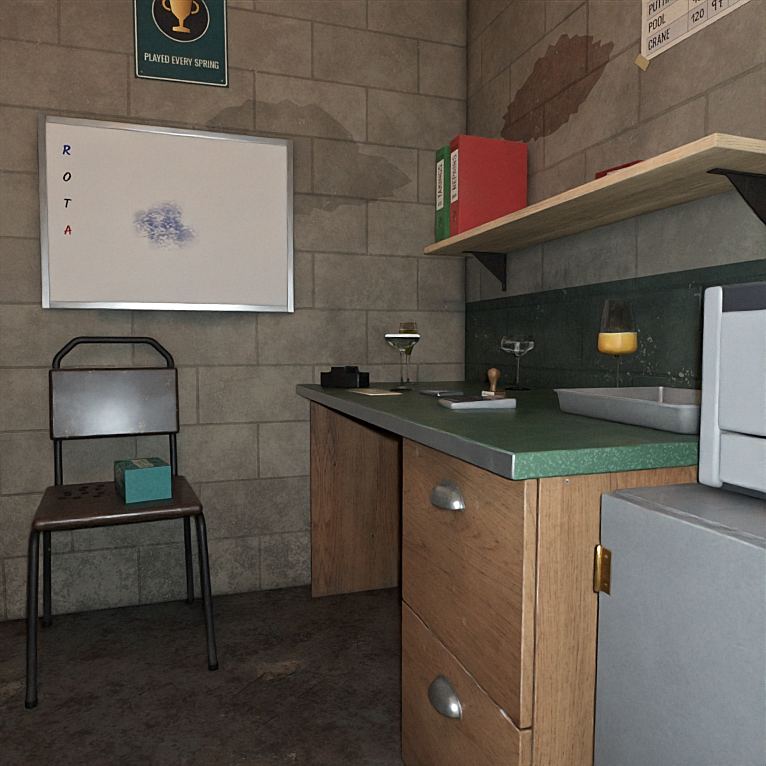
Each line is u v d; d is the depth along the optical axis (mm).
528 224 1572
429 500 1047
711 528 567
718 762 554
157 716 1422
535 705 777
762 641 511
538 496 763
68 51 1882
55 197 1883
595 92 1606
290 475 2182
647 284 1443
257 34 2060
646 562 640
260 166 2076
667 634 613
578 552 784
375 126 2210
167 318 2020
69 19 1877
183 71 1990
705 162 1032
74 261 1910
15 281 1872
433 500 961
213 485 2098
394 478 2183
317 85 2135
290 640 1800
